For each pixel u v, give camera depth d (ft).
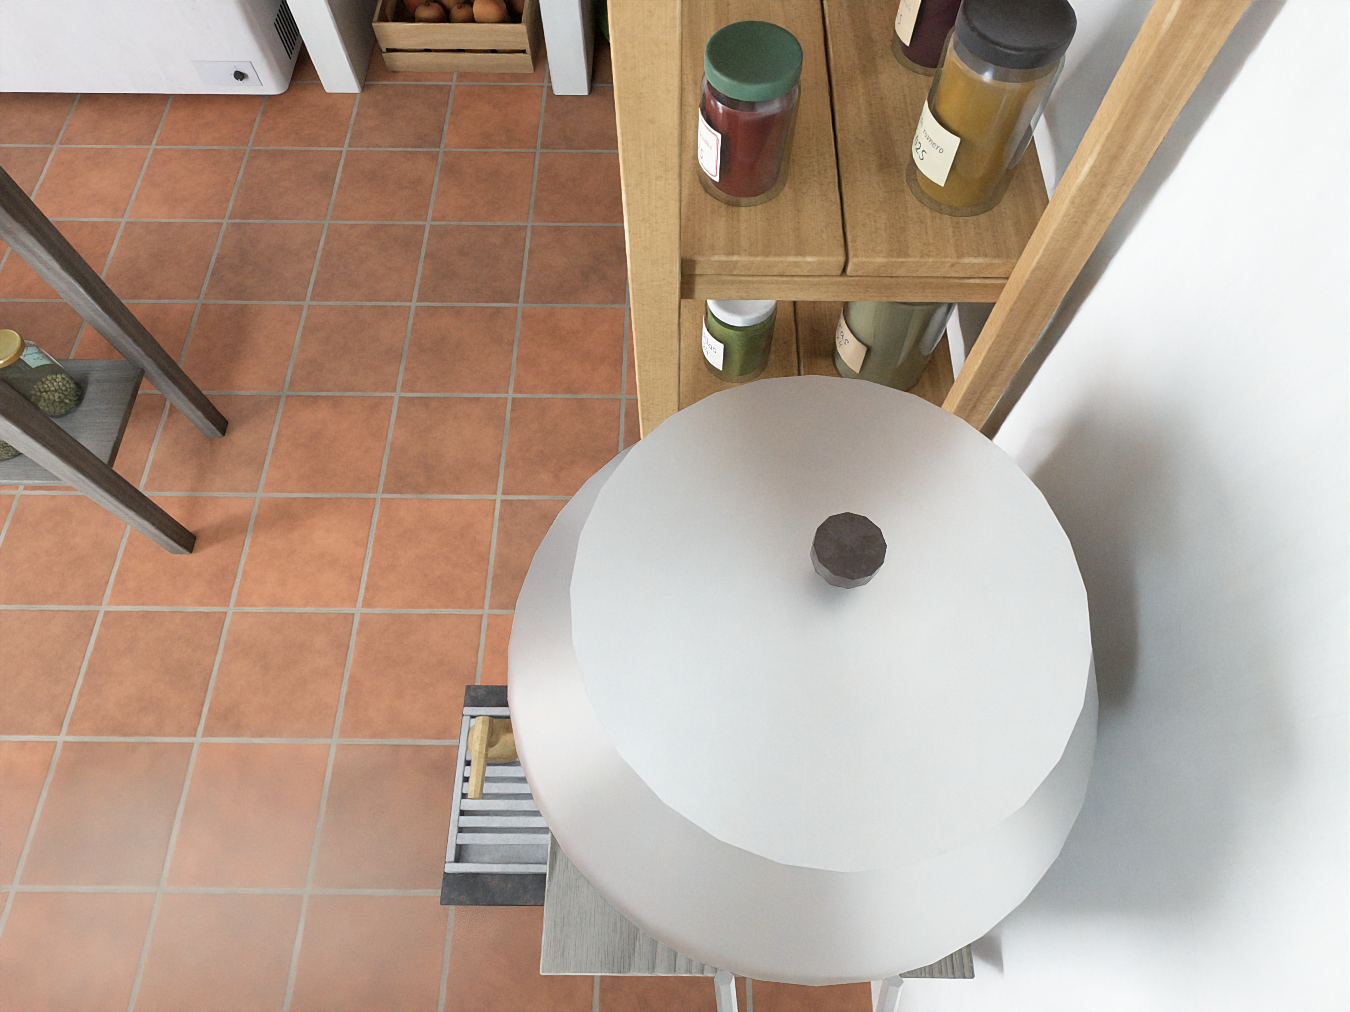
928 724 1.319
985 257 2.166
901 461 1.518
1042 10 1.857
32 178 7.054
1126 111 1.660
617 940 2.718
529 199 6.979
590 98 7.498
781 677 1.328
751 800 1.297
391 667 5.290
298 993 4.527
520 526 5.709
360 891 4.742
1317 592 1.393
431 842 4.854
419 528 5.700
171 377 5.347
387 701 5.199
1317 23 1.405
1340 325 1.350
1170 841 1.801
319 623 5.411
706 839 1.444
